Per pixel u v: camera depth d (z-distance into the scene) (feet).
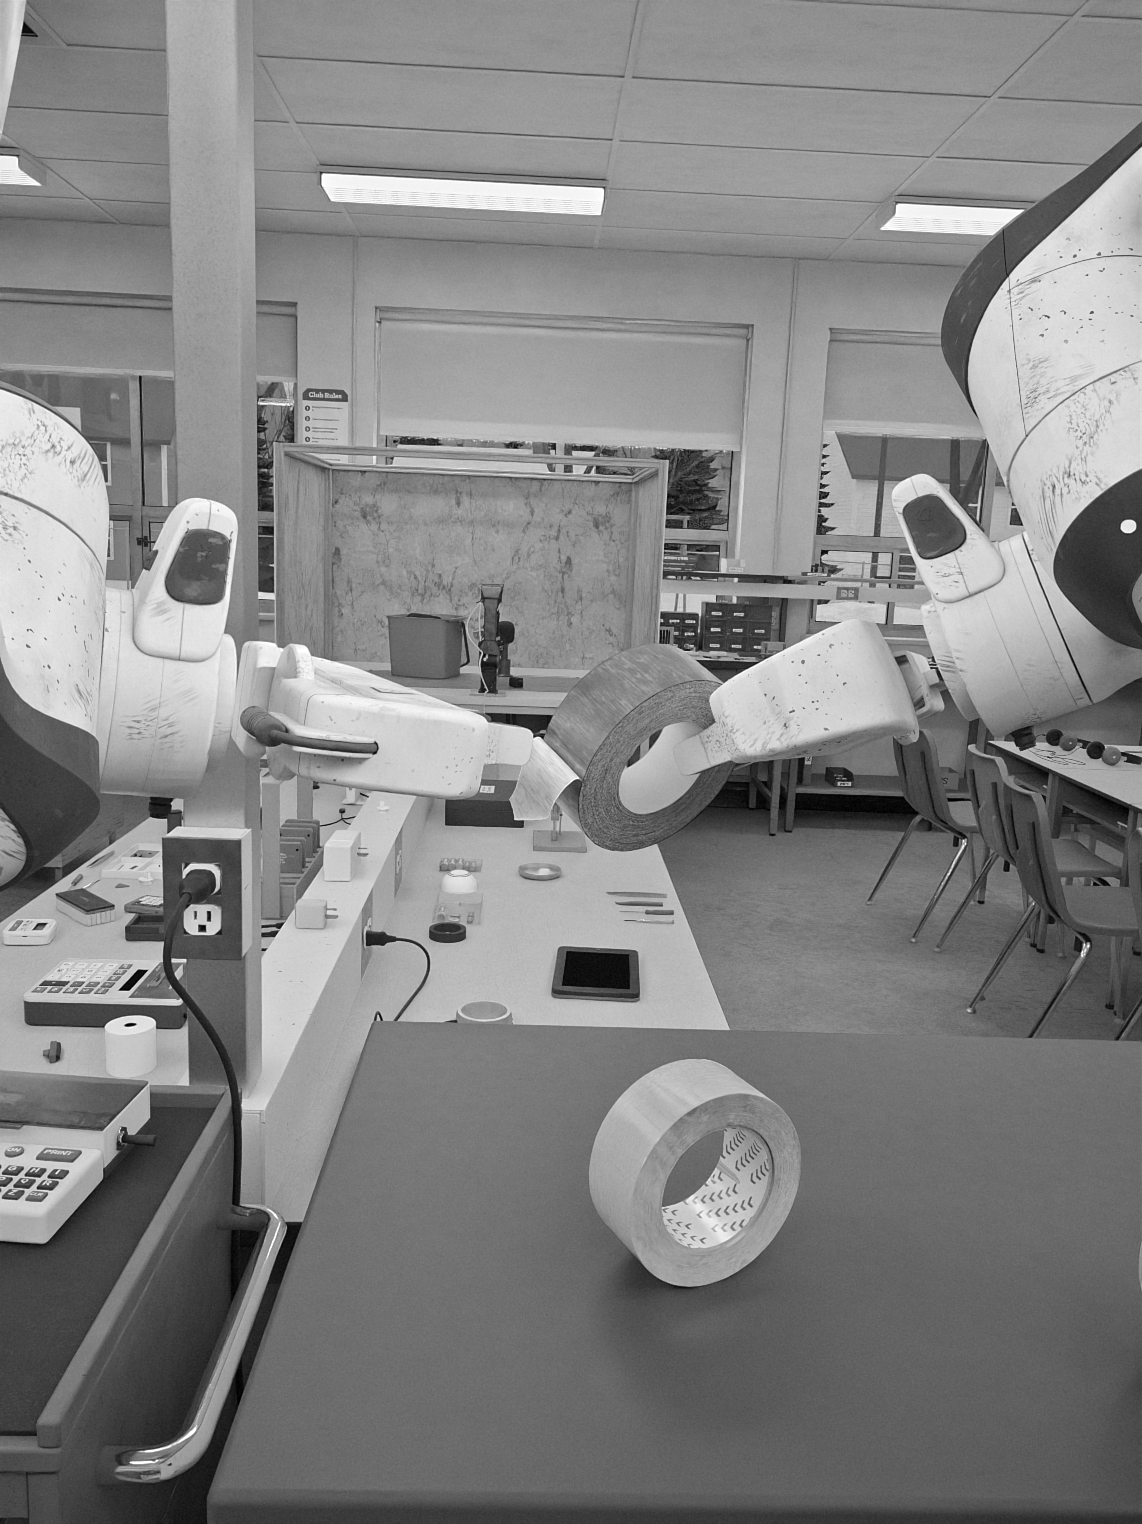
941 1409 2.002
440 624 16.587
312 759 1.501
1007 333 1.553
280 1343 2.097
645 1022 5.547
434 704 1.612
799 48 11.735
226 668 1.636
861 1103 3.107
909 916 15.637
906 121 13.585
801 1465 1.867
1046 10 10.740
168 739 1.568
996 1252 2.463
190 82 3.253
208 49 3.239
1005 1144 2.921
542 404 20.693
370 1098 3.022
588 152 15.107
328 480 18.099
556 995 5.789
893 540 21.451
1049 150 14.366
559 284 20.061
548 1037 3.439
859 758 21.750
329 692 1.530
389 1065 3.215
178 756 1.585
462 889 7.443
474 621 18.665
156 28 11.911
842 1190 2.678
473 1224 2.484
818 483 21.222
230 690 1.630
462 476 18.243
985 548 1.759
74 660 1.234
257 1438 1.876
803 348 20.373
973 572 1.759
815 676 1.677
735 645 20.542
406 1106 2.987
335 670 1.993
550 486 18.326
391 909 7.072
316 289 19.963
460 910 7.108
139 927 6.329
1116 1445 1.938
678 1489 1.809
